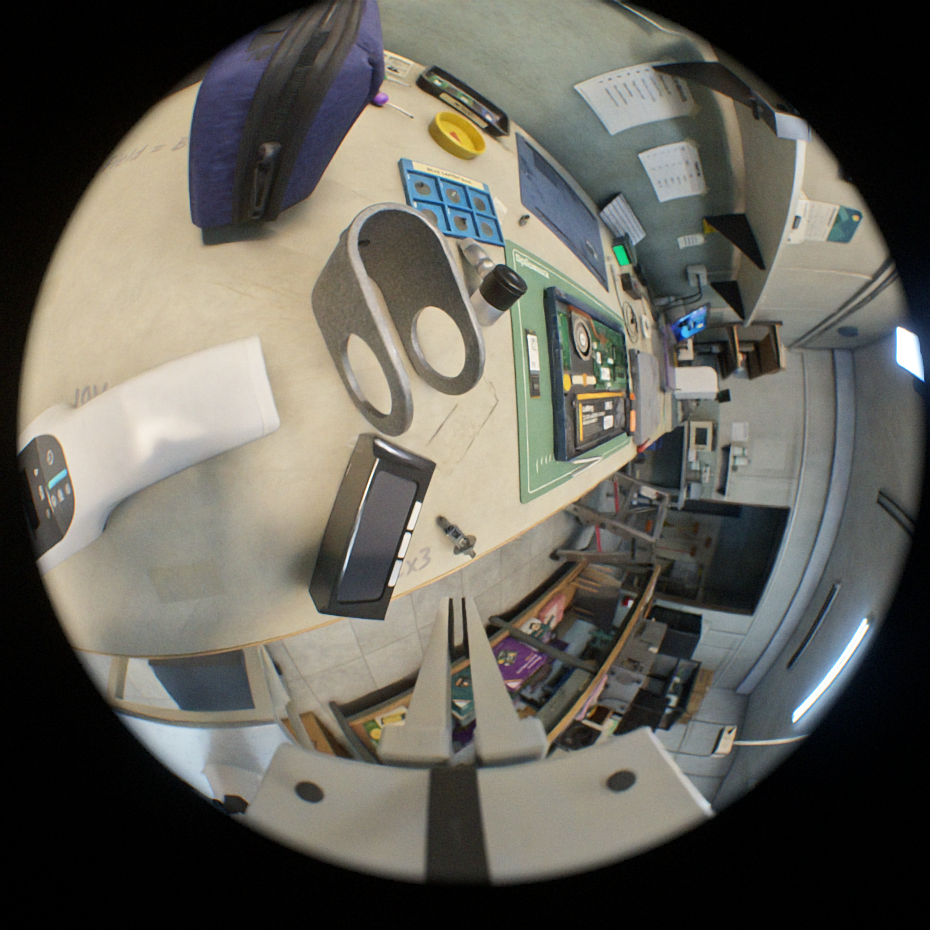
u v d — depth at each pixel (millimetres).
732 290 740
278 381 136
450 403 227
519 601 1651
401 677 1008
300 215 127
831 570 746
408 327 178
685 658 1019
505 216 271
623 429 519
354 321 115
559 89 196
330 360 158
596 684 807
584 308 369
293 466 144
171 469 62
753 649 1410
